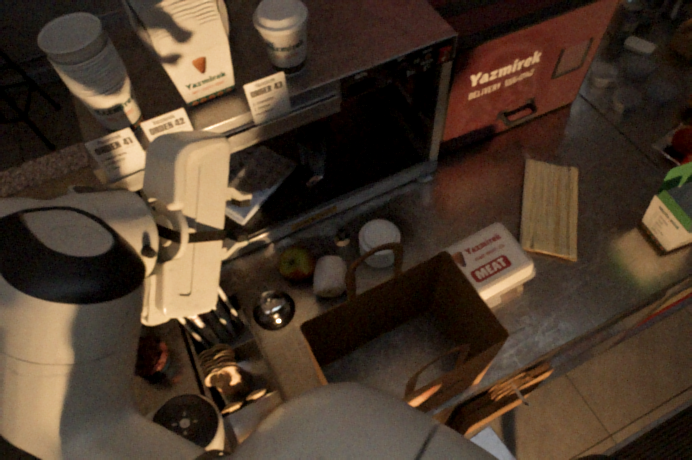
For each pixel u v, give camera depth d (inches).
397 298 32.85
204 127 29.50
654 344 71.40
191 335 35.63
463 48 36.11
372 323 34.25
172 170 18.31
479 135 46.12
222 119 29.77
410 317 37.52
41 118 102.23
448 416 42.75
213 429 20.63
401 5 34.76
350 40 33.04
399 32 33.22
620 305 37.80
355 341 35.46
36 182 47.14
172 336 38.28
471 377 32.03
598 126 47.33
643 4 50.90
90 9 100.67
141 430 14.00
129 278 13.05
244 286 40.24
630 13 51.18
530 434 65.91
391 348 36.92
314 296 39.46
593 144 46.20
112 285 12.55
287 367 36.56
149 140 29.16
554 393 68.52
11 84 95.97
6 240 12.50
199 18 25.25
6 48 99.22
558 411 67.26
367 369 36.18
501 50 37.98
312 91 31.02
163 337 38.27
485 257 37.27
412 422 9.60
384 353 36.75
